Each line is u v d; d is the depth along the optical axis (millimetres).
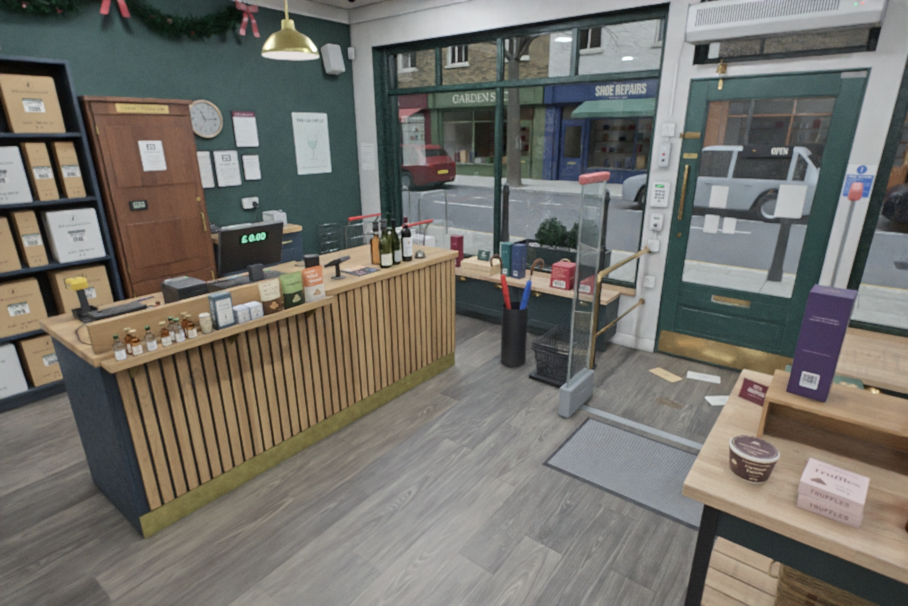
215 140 4459
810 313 1385
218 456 2486
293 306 2552
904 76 2947
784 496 1286
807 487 1228
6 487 2627
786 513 1229
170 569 2127
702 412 3293
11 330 3295
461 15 4476
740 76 3330
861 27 2801
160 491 2305
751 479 1327
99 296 3663
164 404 2223
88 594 2013
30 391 3414
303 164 5209
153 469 2260
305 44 2660
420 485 2625
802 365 1429
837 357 1369
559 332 4016
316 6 4888
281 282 2495
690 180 3685
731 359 3836
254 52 4577
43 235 3604
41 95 3186
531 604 1960
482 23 4371
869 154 3035
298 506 2482
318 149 5316
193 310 2259
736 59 3425
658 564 2138
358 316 3046
